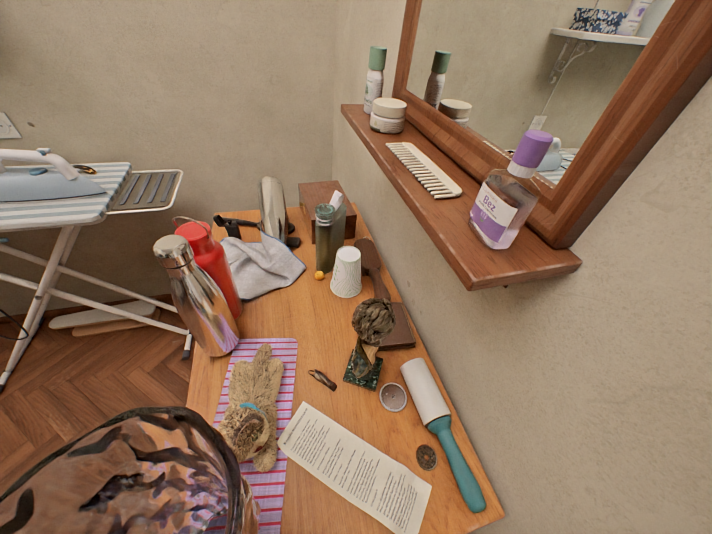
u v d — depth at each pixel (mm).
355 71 872
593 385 285
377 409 495
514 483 415
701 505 217
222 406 476
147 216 1313
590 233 270
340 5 935
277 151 1269
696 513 220
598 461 290
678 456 226
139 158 1140
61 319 1417
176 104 1050
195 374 511
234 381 467
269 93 1106
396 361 564
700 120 192
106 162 1119
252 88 1080
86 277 1239
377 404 501
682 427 222
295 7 955
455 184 360
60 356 1386
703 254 199
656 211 221
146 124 1068
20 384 1280
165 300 1675
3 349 1387
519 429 392
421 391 479
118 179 993
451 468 422
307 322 611
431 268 572
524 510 402
